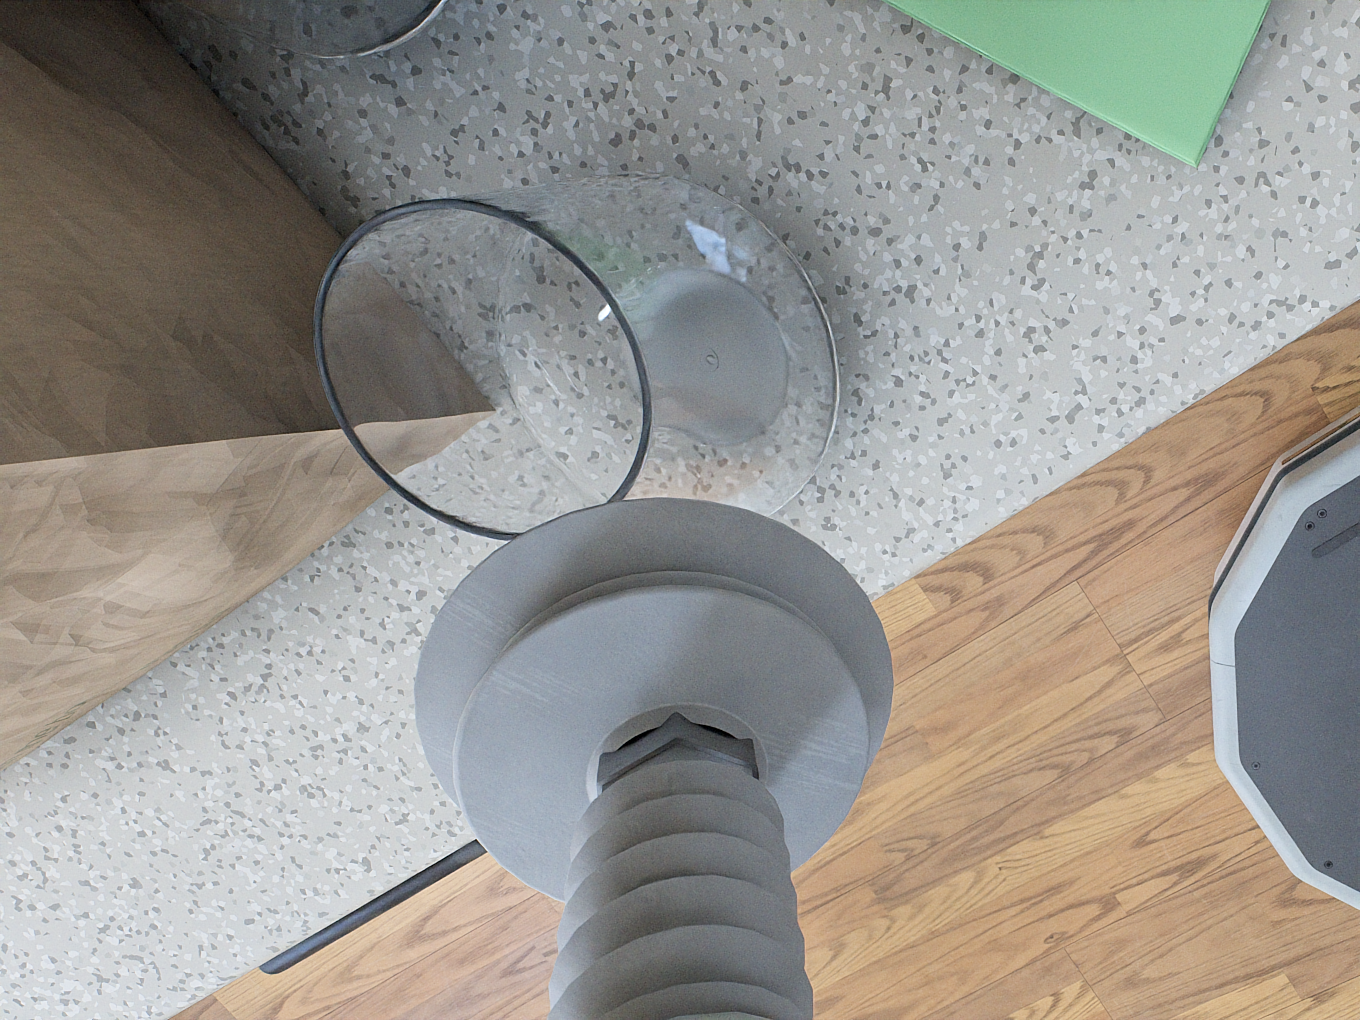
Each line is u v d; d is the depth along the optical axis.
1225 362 0.311
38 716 0.331
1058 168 0.301
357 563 0.364
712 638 0.101
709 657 0.101
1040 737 1.352
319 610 0.370
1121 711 1.328
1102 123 0.297
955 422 0.326
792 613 0.110
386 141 0.323
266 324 0.283
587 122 0.314
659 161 0.315
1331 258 0.300
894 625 1.331
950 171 0.305
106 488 0.256
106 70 0.293
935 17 0.286
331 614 0.370
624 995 0.069
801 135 0.308
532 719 0.098
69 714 0.355
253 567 0.316
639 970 0.069
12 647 0.291
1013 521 1.273
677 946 0.070
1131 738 1.337
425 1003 1.584
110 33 0.299
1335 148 0.292
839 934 1.474
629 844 0.083
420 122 0.320
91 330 0.248
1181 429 1.217
